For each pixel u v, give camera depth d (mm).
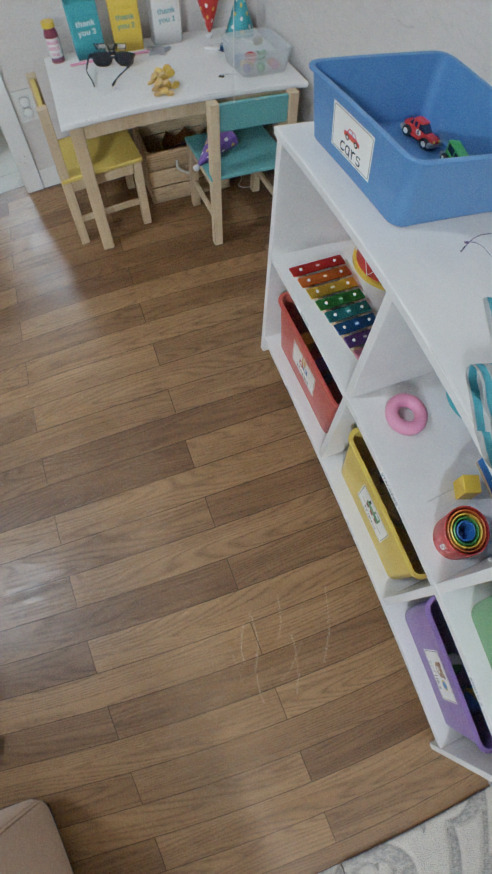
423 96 692
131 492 1185
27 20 1108
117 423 1256
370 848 874
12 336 1358
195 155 1305
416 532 776
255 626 1072
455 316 561
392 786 930
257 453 1236
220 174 1248
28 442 1227
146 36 1258
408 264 591
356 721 991
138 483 1195
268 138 1345
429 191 551
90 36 1121
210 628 1067
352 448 967
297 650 1053
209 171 1251
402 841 872
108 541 1136
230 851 869
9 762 919
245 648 1052
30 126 1389
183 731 974
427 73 654
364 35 884
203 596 1095
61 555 1117
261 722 988
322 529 1165
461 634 711
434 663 891
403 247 604
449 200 584
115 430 1248
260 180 1658
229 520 1167
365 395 872
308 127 713
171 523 1159
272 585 1110
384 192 585
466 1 627
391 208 590
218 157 1190
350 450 1006
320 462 1171
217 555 1133
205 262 1481
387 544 976
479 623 689
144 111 1073
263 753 960
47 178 1599
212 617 1077
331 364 895
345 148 619
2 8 1066
